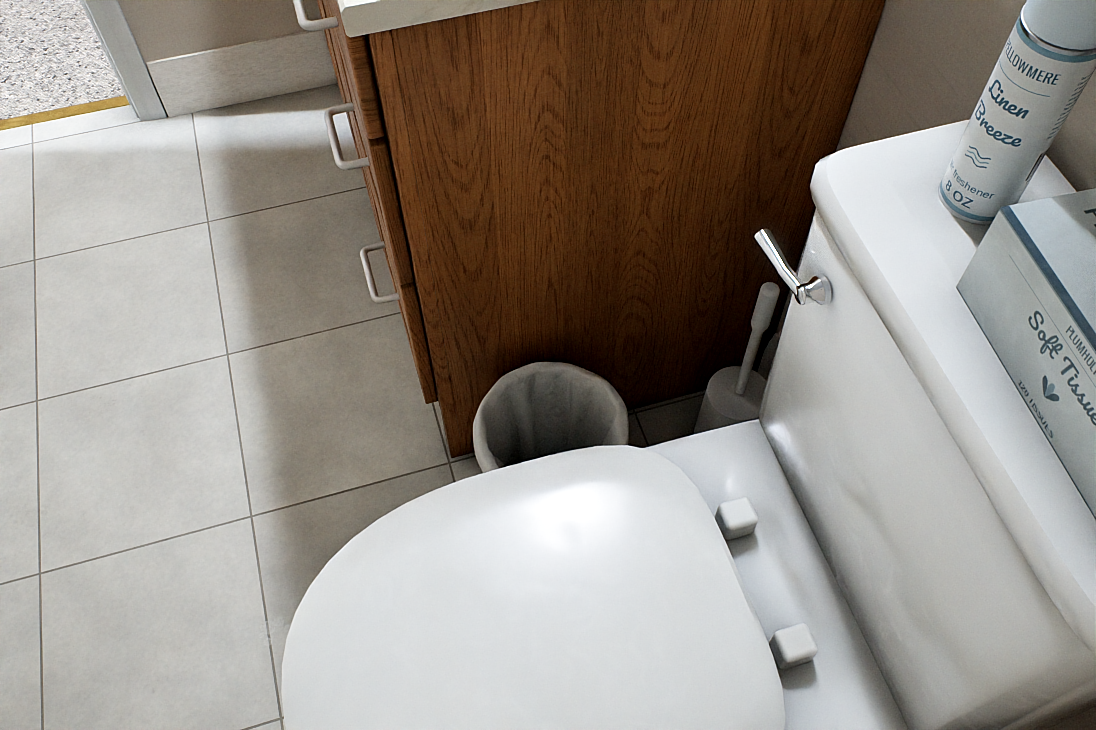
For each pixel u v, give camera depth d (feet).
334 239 5.742
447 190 3.368
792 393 3.192
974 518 2.283
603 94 3.220
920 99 3.217
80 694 4.305
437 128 3.125
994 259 2.175
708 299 4.443
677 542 3.156
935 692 2.735
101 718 4.249
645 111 3.342
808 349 2.969
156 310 5.461
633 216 3.790
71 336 5.365
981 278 2.240
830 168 2.587
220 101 6.332
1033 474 2.083
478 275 3.802
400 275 3.770
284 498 4.824
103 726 4.230
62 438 5.013
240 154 6.128
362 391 5.164
